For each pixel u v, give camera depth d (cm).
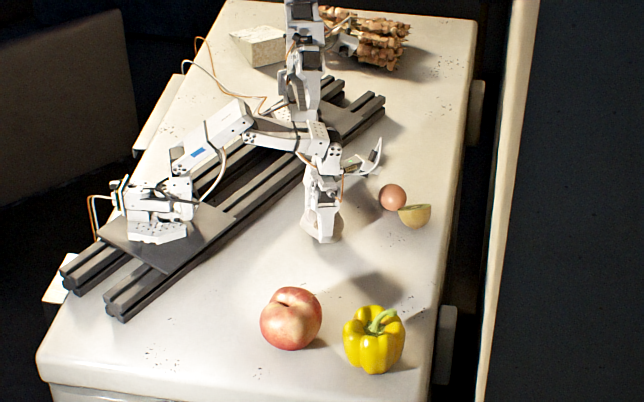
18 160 258.8
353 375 146.2
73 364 148.7
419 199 176.7
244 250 166.6
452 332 158.7
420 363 148.1
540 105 82.1
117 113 270.3
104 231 163.0
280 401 145.4
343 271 162.8
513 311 96.6
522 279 94.0
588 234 89.4
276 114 185.5
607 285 92.6
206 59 211.7
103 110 266.9
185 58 376.2
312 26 163.6
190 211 160.4
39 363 149.7
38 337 269.3
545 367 100.6
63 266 157.6
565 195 87.2
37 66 248.4
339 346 150.5
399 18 225.0
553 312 95.8
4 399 253.3
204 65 209.9
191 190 157.5
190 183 156.6
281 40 208.4
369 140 190.0
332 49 168.7
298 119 180.2
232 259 164.9
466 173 323.7
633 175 84.8
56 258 292.9
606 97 80.7
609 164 84.5
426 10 357.9
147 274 157.3
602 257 90.7
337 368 147.2
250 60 209.3
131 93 270.2
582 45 78.2
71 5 382.1
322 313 155.7
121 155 278.7
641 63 78.3
